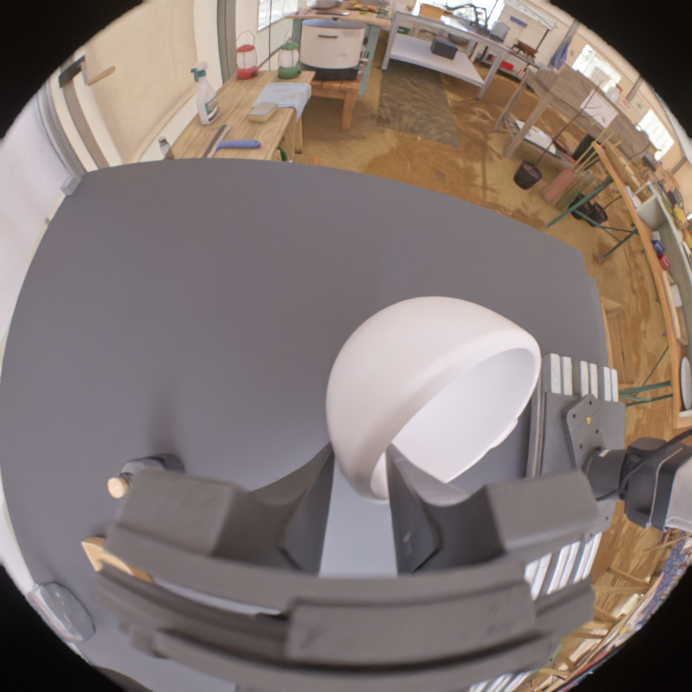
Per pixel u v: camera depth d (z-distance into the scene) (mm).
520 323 347
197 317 294
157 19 218
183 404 271
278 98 838
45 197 265
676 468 100
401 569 89
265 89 851
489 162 1692
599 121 980
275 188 347
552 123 2278
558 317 361
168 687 127
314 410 288
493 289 353
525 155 1833
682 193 2057
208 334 291
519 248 380
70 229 295
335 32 849
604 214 1649
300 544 69
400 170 1520
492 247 371
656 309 1736
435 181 1537
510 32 1771
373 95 1740
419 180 1519
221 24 577
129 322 281
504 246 376
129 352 274
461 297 342
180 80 648
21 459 204
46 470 215
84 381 256
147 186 327
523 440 309
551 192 1600
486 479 293
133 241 304
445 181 1551
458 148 1680
